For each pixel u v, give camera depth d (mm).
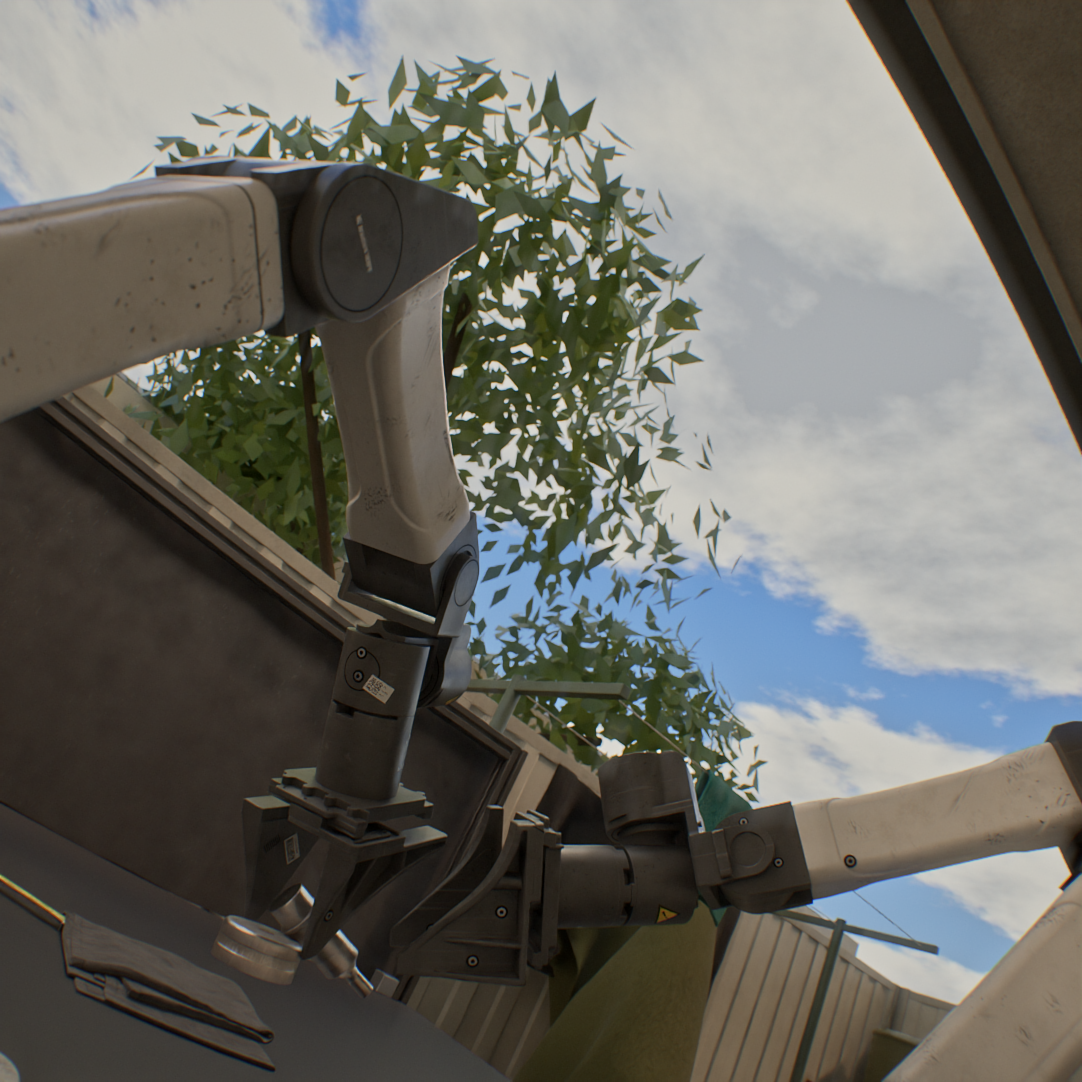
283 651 1384
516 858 464
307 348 3391
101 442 1180
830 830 466
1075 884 396
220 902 1250
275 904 461
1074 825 416
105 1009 523
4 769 1073
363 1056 805
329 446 3671
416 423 407
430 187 315
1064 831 423
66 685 1147
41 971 523
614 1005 2022
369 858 435
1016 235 1496
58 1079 389
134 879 1106
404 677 480
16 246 183
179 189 231
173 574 1278
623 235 3156
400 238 307
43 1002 473
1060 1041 359
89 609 1183
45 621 1136
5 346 188
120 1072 437
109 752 1162
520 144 2812
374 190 282
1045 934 389
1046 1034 363
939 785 463
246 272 253
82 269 203
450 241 343
